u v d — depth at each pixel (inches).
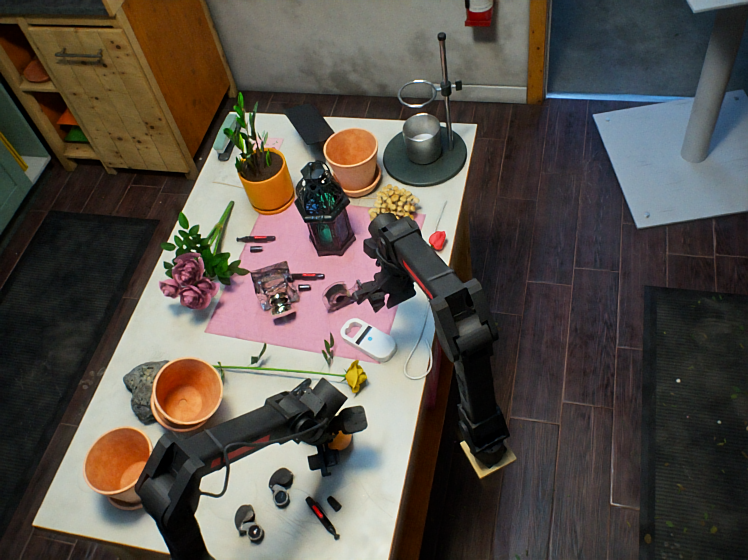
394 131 82.28
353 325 67.49
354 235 73.27
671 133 122.56
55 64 115.35
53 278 123.03
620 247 111.26
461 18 121.68
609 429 94.68
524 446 94.91
